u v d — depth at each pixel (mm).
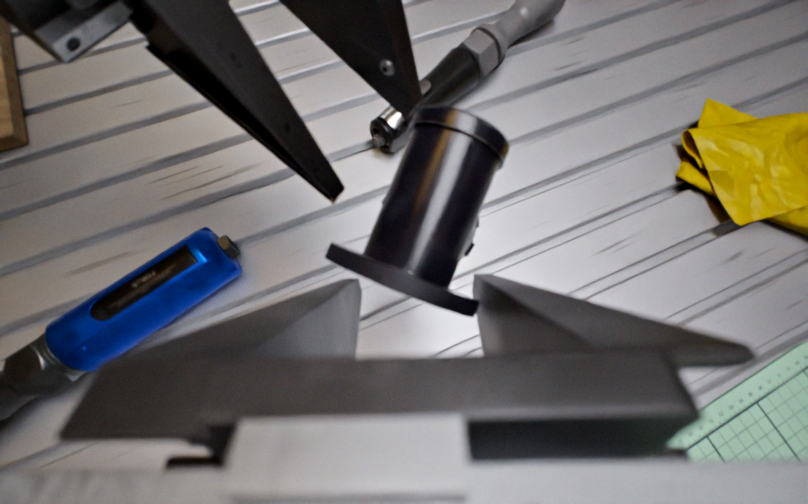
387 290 283
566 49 366
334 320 98
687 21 385
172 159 314
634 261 299
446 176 112
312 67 347
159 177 304
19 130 303
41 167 303
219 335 58
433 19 371
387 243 115
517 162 323
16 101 313
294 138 107
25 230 286
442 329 276
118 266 280
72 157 307
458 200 114
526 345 74
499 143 116
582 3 387
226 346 51
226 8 82
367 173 314
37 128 314
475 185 116
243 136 323
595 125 339
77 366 227
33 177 300
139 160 308
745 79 364
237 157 313
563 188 317
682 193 321
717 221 313
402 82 137
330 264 288
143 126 328
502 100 353
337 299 102
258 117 97
